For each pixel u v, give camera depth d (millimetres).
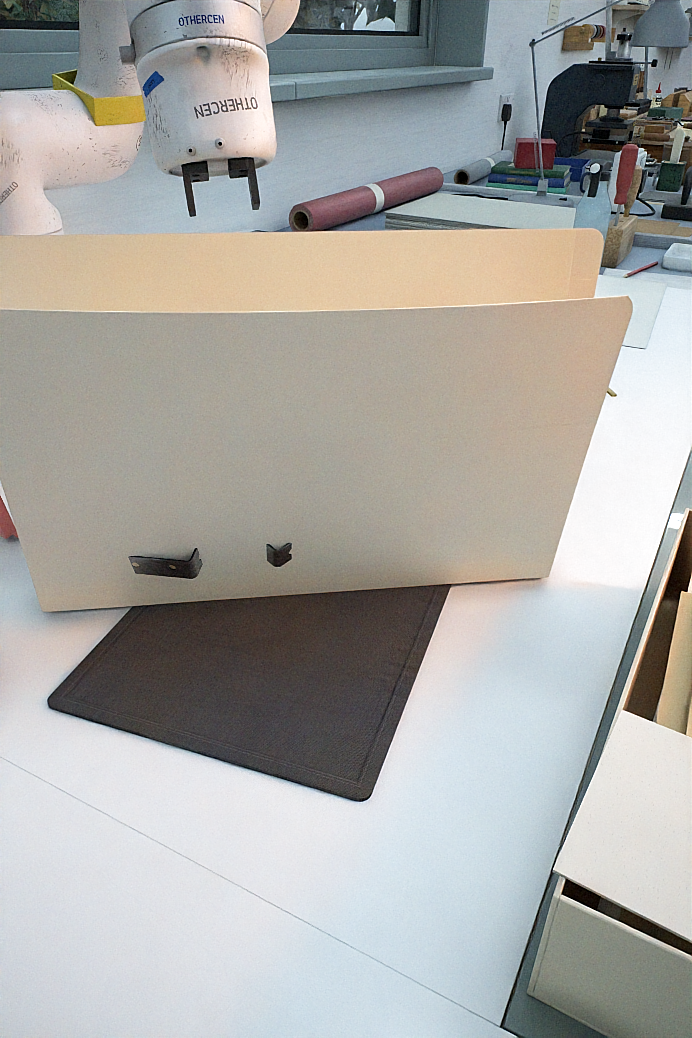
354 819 403
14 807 406
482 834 397
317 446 461
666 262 1472
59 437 442
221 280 484
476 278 505
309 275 490
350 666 496
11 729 451
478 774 429
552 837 396
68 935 349
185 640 515
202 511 489
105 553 507
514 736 453
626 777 339
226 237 474
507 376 445
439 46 2449
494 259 501
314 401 435
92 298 478
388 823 401
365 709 465
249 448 456
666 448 776
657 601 449
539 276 510
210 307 490
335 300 499
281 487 481
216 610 542
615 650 518
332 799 413
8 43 1180
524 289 512
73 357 405
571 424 485
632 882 297
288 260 484
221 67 433
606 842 312
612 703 478
